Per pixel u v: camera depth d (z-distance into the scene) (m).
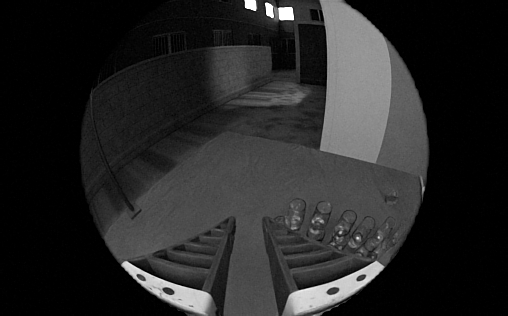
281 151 0.740
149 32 2.674
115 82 1.516
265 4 6.962
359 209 0.436
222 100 3.907
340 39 0.477
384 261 0.236
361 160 0.641
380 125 0.571
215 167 0.672
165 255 0.059
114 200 1.415
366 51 0.443
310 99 3.979
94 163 1.431
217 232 0.099
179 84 2.686
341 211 0.445
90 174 1.334
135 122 2.087
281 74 7.968
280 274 0.054
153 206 0.497
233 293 0.270
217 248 0.074
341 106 0.632
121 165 1.963
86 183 1.200
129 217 0.440
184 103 2.921
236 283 0.296
